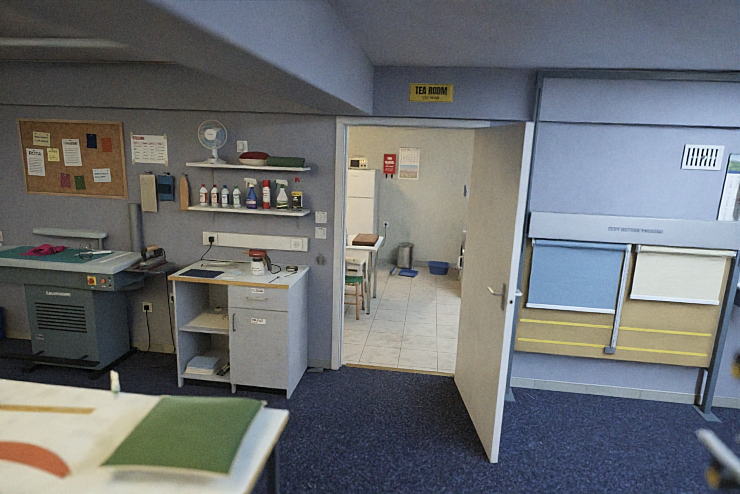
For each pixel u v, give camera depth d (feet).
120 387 11.015
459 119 10.583
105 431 5.290
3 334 13.246
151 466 4.512
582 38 7.199
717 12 5.662
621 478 8.577
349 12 6.274
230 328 10.545
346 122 10.932
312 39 5.236
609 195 10.548
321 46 5.653
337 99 7.104
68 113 11.816
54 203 12.394
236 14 3.258
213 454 4.593
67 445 5.027
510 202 8.113
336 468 8.549
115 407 5.764
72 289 11.131
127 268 10.872
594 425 10.219
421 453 9.060
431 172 22.382
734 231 9.771
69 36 8.524
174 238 12.155
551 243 10.369
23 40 8.727
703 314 10.506
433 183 22.478
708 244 9.891
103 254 11.553
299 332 11.354
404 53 8.891
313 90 6.015
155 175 11.860
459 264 19.619
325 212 11.454
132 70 11.103
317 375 11.946
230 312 10.461
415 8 5.977
